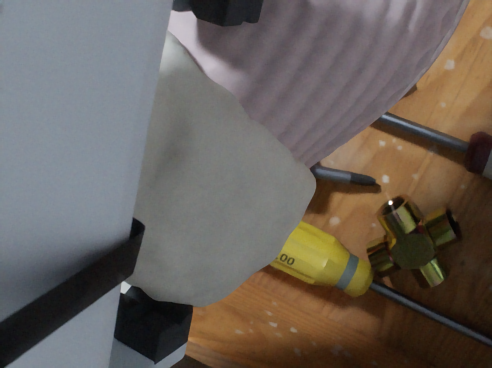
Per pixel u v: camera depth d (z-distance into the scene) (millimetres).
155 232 167
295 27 169
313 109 176
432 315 428
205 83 162
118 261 129
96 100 110
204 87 162
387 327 452
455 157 395
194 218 169
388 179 411
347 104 181
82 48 103
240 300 444
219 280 183
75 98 106
